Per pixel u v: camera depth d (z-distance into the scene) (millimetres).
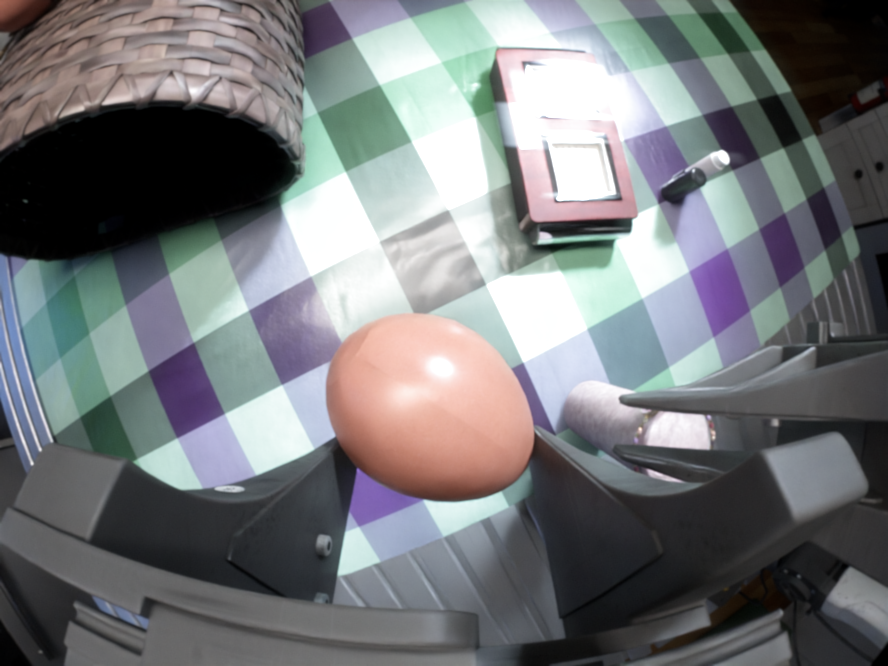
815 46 1181
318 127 316
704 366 326
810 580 196
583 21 322
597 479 83
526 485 322
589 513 84
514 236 321
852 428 78
